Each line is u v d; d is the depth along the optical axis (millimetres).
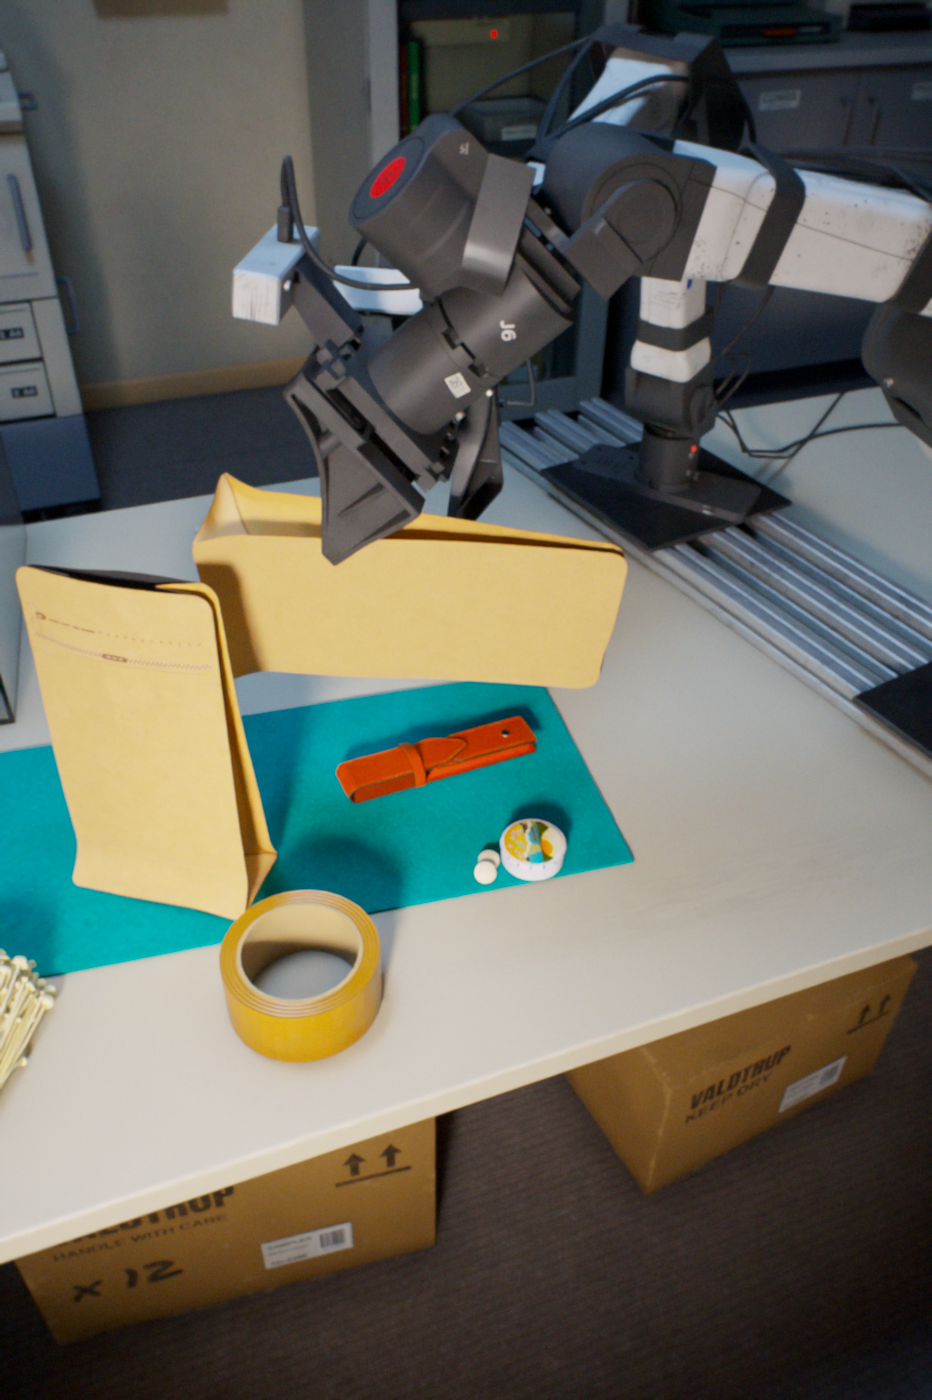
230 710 726
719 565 1185
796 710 1002
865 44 2735
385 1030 738
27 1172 658
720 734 974
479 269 555
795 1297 1326
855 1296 1328
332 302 609
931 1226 1394
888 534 1242
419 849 859
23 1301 1304
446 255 551
